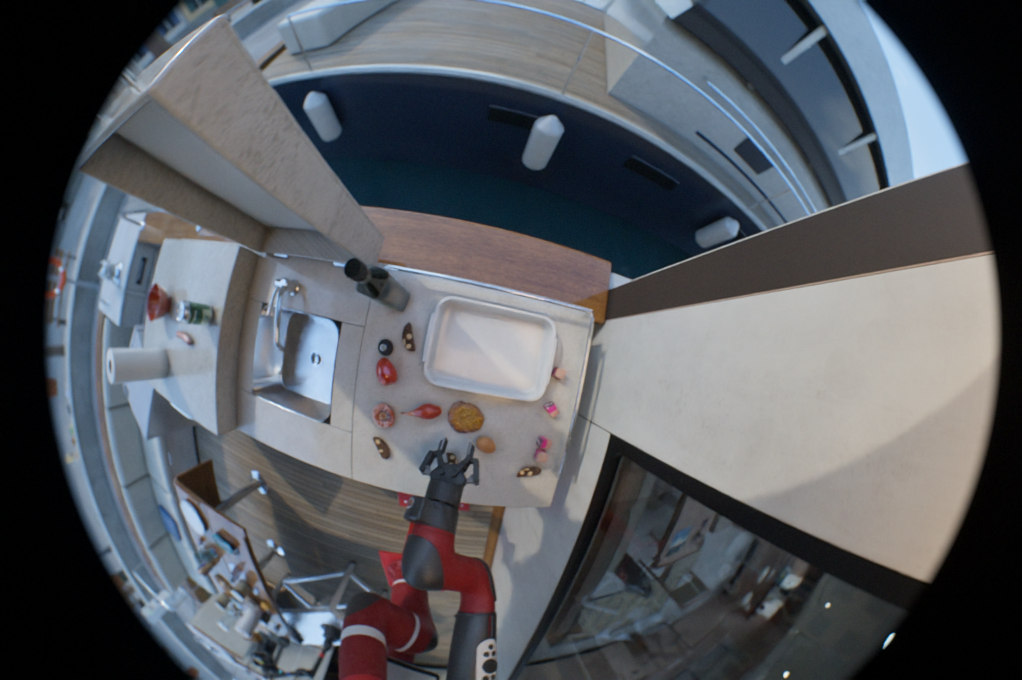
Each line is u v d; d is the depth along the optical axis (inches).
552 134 56.46
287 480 44.24
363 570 46.80
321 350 26.00
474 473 18.47
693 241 107.06
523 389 25.41
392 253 26.76
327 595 40.60
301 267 20.47
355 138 69.09
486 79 43.87
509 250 29.97
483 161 87.72
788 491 6.46
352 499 49.39
